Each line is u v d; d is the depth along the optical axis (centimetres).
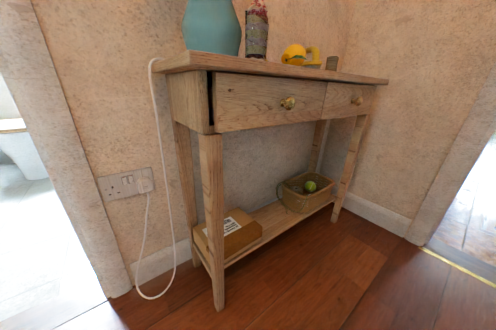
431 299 70.1
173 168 65.2
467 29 68.5
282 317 63.0
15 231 95.2
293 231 101.4
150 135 56.9
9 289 68.7
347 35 99.7
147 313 62.9
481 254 90.7
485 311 66.8
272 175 101.7
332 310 65.5
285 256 86.1
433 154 83.4
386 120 94.9
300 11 75.3
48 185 138.3
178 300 67.0
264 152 91.3
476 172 187.2
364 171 109.1
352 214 117.0
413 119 86.3
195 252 75.6
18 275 73.8
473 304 68.9
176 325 60.0
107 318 61.2
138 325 59.7
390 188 100.1
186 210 66.5
